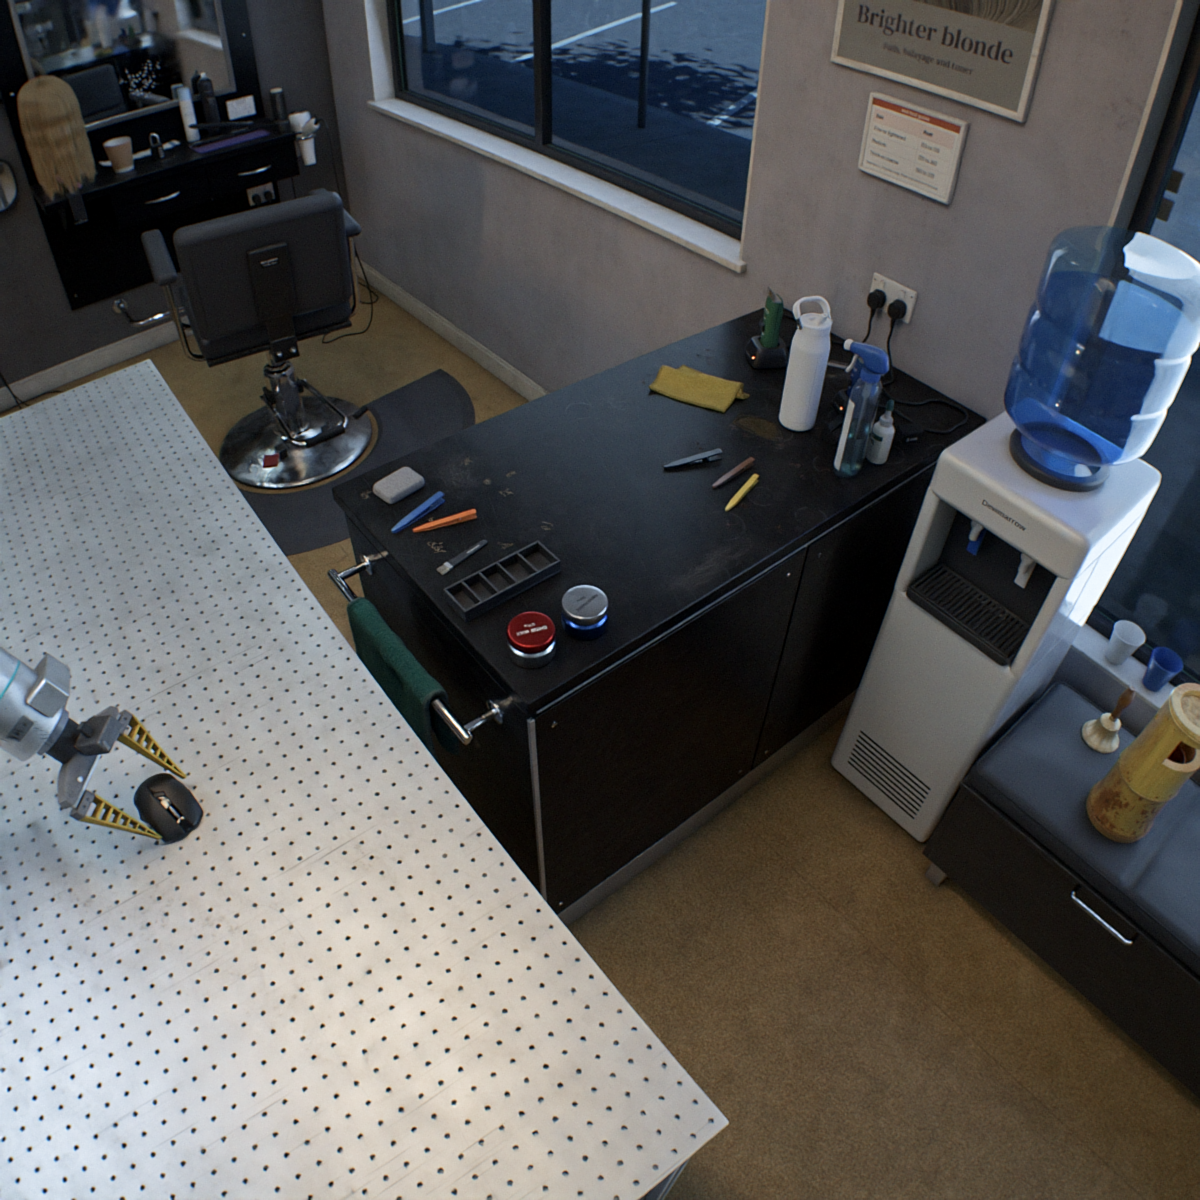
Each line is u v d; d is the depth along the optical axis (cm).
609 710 138.5
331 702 120.4
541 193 265.5
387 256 374.8
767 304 179.8
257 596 134.7
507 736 137.0
